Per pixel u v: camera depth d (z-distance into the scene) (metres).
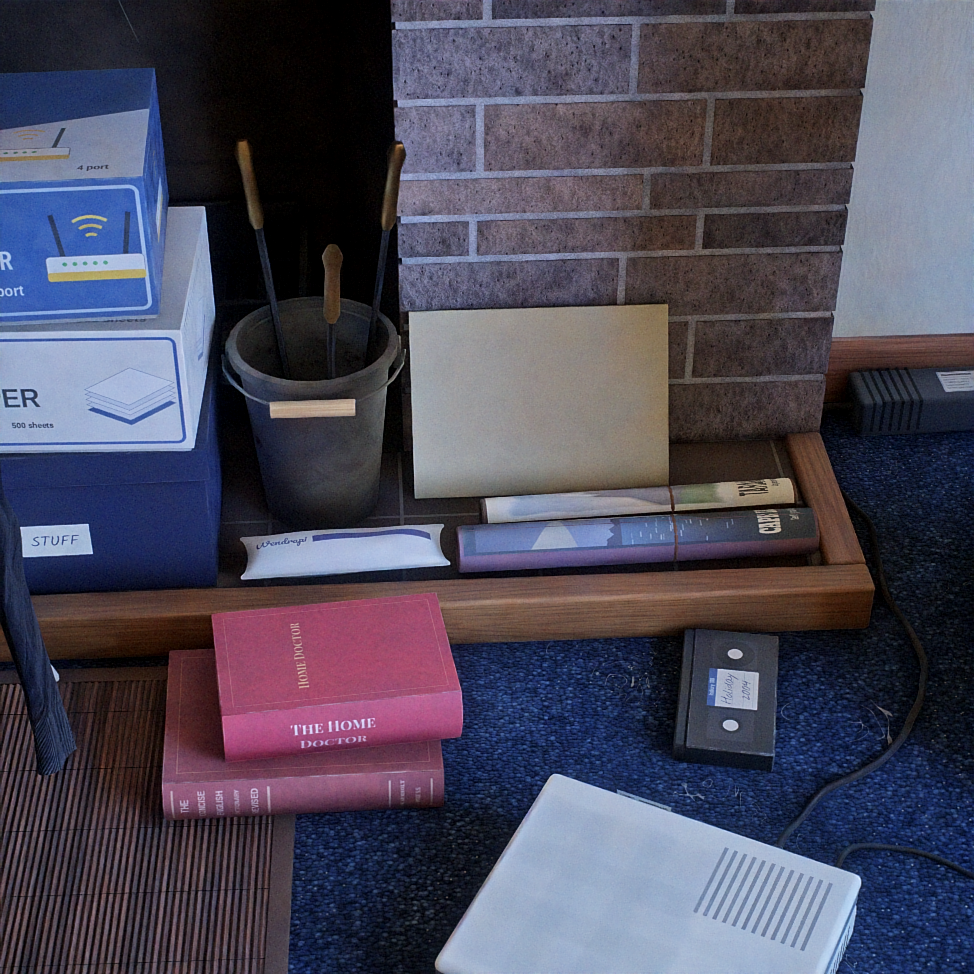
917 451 2.389
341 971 1.729
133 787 1.911
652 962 1.634
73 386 1.918
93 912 1.781
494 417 2.204
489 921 1.670
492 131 2.052
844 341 2.430
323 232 2.492
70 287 1.866
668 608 2.075
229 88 2.356
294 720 1.842
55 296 1.871
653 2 1.973
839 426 2.433
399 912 1.785
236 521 2.188
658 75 2.024
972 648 2.088
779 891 1.698
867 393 2.393
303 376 2.206
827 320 2.225
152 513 2.026
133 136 1.870
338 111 2.378
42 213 1.815
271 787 1.851
